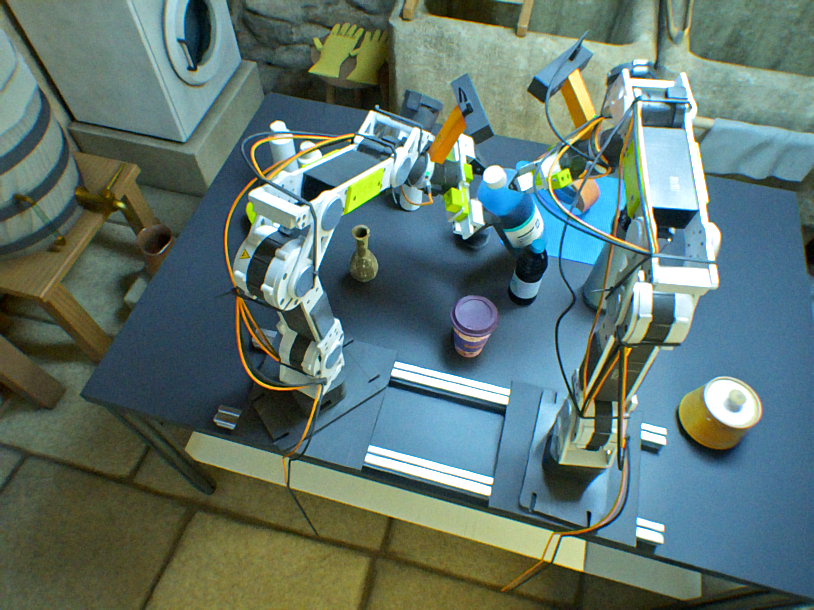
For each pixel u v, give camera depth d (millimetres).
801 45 1773
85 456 1686
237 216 1255
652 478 955
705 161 1487
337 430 957
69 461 1681
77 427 1734
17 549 1546
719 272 1185
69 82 1936
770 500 937
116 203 1561
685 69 1388
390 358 1030
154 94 1877
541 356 1076
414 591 1499
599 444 802
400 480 949
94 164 1714
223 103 2174
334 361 876
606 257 1016
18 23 1830
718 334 1105
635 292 616
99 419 1748
